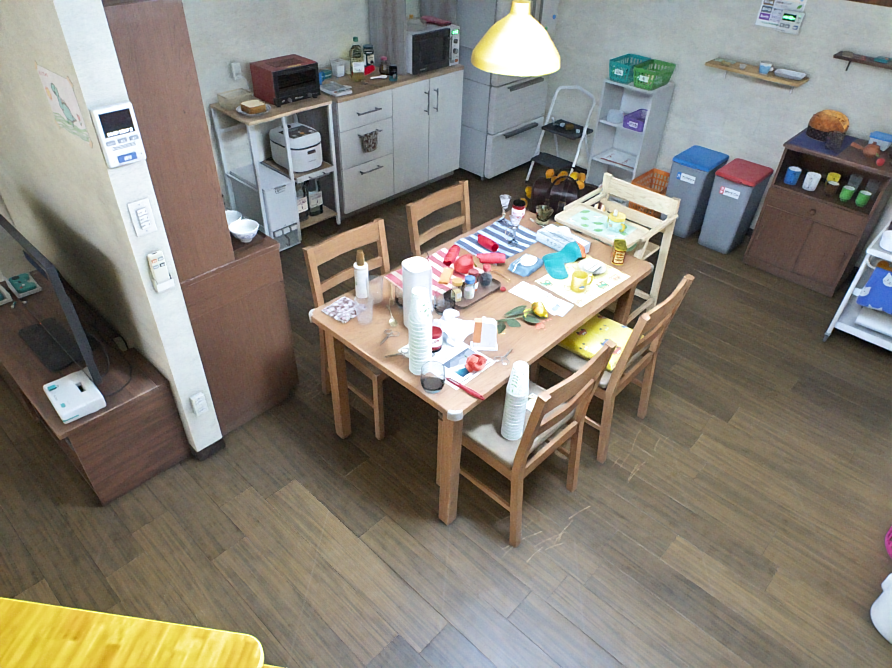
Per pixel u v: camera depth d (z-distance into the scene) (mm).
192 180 2183
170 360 2392
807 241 3927
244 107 3636
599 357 2148
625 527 2561
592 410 3087
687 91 4425
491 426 2378
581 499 2662
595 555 2453
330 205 4521
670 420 3054
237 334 2644
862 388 3295
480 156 5010
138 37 1854
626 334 2747
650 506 2647
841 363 3452
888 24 3507
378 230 2848
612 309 3274
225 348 2630
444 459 2309
